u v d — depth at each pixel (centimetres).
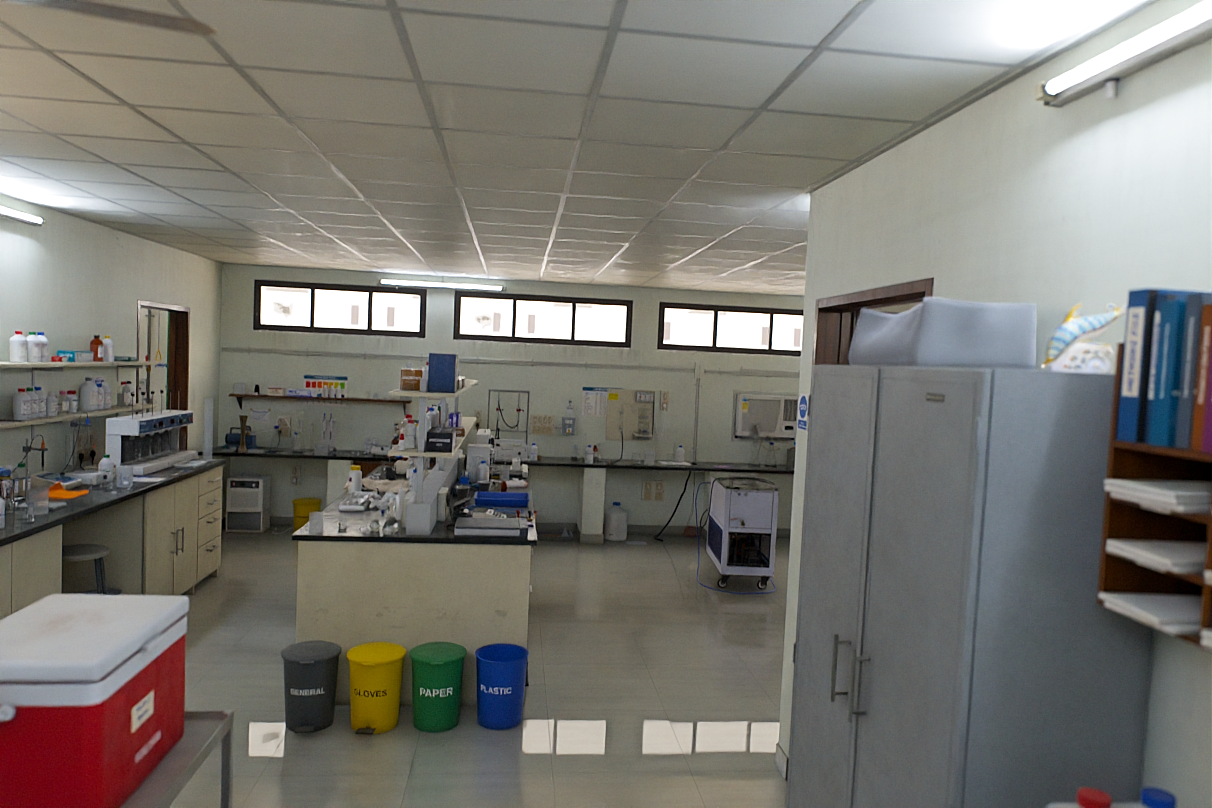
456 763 364.8
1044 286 199.3
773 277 706.5
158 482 519.0
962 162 238.9
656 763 373.3
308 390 808.4
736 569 669.5
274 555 711.6
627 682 466.1
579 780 355.0
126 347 617.3
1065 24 180.3
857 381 208.6
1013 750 157.4
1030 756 157.9
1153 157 166.4
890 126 260.4
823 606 225.0
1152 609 135.4
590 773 361.5
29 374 495.6
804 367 362.9
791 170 324.1
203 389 773.2
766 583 674.6
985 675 155.9
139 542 504.6
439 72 229.7
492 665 395.7
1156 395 136.6
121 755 165.0
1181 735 153.8
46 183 425.9
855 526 206.3
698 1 177.4
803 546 241.8
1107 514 147.0
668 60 212.7
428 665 389.5
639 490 867.2
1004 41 190.9
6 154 361.3
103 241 577.0
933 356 187.1
